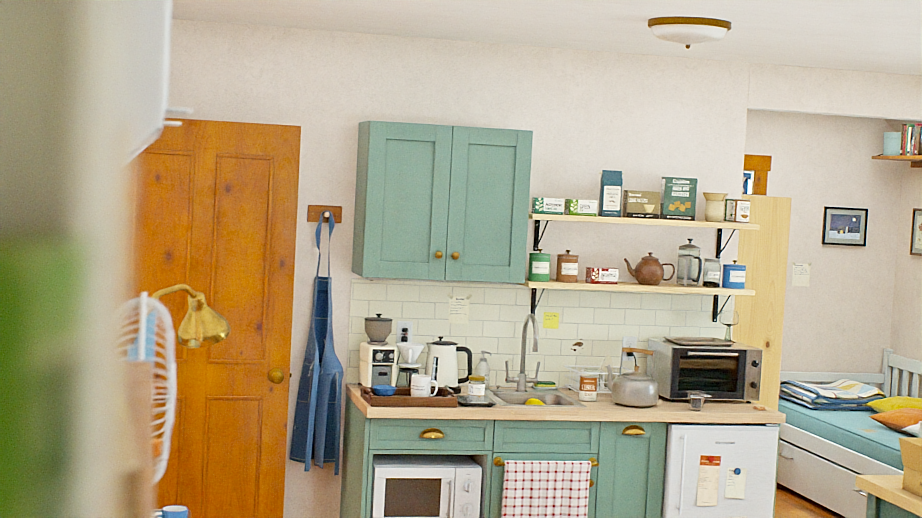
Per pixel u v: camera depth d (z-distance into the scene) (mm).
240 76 5956
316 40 6016
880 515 4647
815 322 9142
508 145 5905
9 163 213
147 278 5759
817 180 9075
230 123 5805
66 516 194
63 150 215
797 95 6525
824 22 4831
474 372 6265
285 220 5897
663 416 5824
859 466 7711
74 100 214
